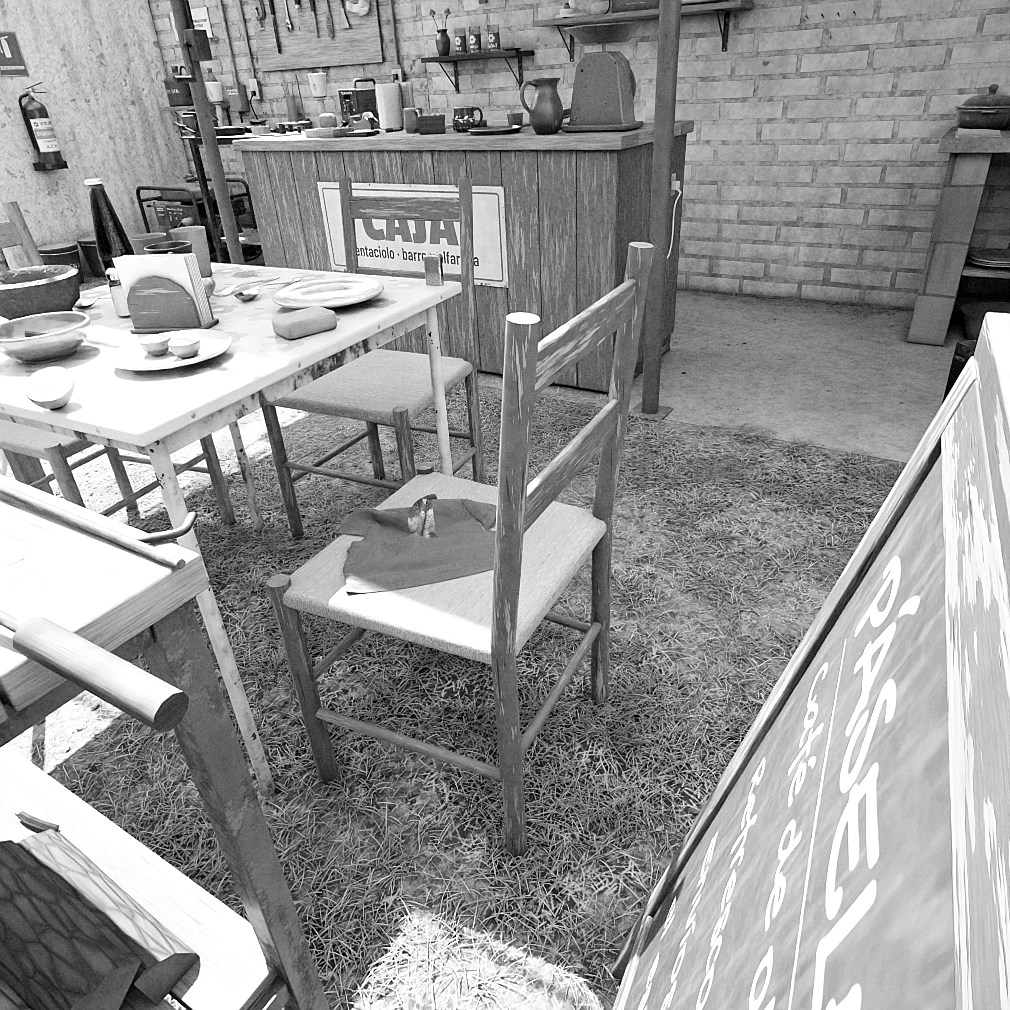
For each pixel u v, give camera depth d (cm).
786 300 379.3
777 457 227.3
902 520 50.7
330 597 106.2
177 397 96.2
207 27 497.6
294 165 307.0
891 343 314.4
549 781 126.5
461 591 105.9
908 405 257.7
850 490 206.8
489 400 279.5
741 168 363.7
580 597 172.5
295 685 117.9
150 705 39.5
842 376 284.4
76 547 55.5
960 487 38.7
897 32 308.8
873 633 45.4
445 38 400.8
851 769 38.0
